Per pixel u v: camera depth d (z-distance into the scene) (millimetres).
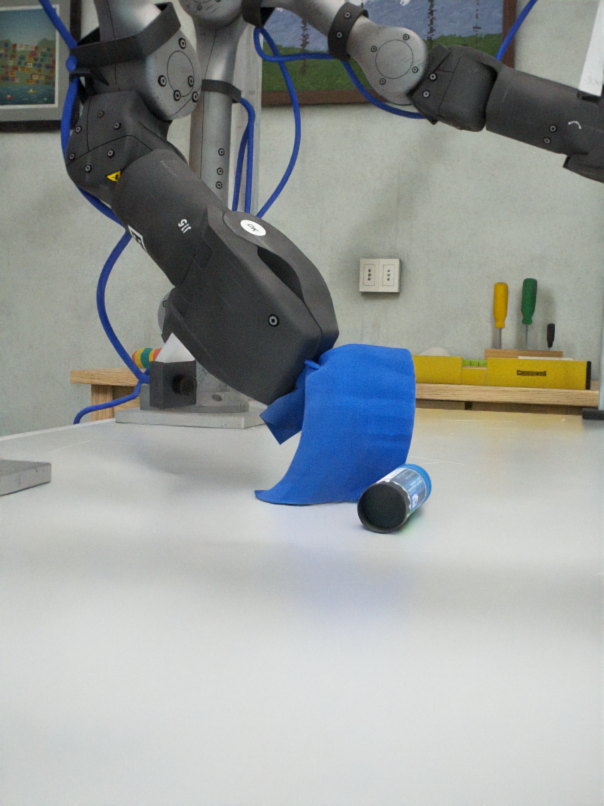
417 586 422
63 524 532
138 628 351
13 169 2580
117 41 750
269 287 641
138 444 913
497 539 527
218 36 1138
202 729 264
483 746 258
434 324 2345
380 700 289
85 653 322
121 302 2529
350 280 2387
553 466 843
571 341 2273
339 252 2389
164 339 1114
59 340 2576
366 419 625
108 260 821
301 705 283
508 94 1021
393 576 439
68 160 768
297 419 661
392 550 492
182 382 791
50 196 2560
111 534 510
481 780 238
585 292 2260
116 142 746
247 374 660
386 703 286
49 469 669
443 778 239
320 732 264
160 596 394
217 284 667
